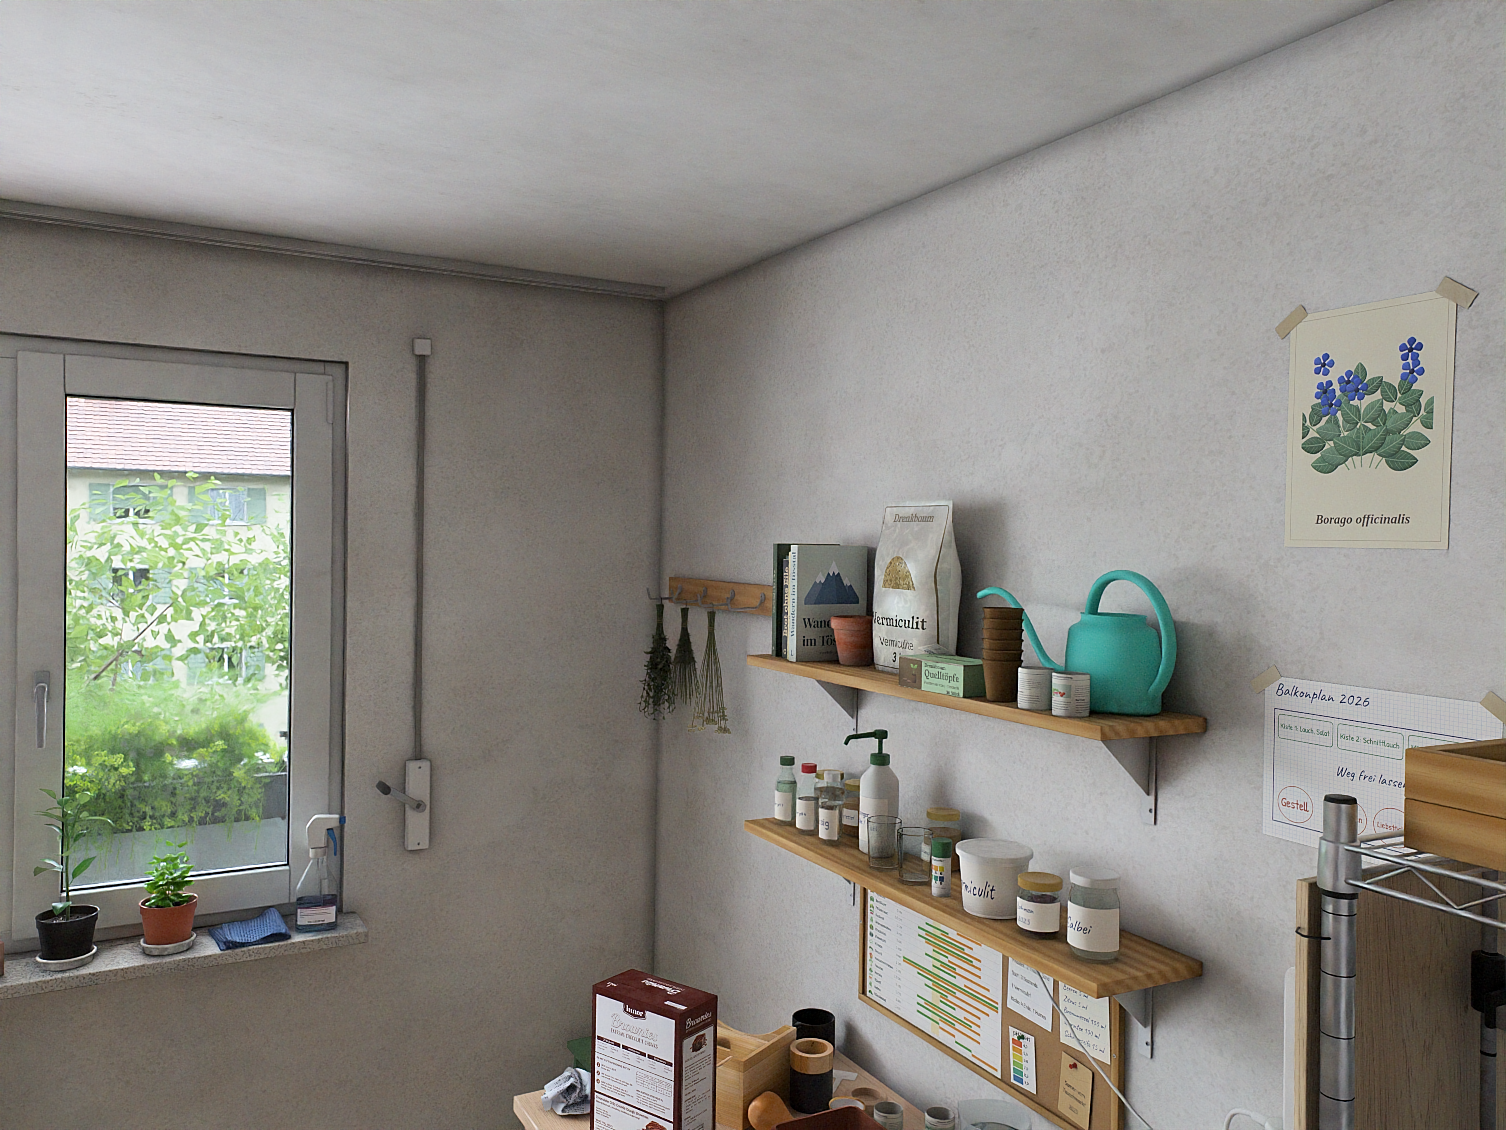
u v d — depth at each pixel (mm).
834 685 2407
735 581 2896
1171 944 1715
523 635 3106
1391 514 1427
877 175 2121
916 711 2249
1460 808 927
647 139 1950
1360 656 1462
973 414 2105
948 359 2169
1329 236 1503
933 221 2211
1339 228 1491
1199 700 1672
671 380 3229
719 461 2975
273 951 2685
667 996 1985
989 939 1758
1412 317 1408
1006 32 1525
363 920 2932
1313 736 1516
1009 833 2018
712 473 3009
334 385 2905
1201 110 1677
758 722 2791
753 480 2818
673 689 2957
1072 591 1889
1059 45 1563
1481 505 1338
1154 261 1747
